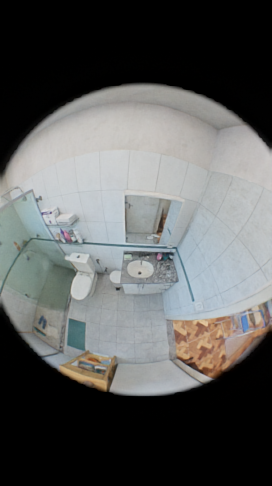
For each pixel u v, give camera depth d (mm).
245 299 216
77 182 571
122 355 657
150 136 380
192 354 609
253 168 144
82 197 680
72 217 735
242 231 320
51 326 612
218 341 664
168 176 610
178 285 1055
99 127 278
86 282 1209
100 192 677
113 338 884
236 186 311
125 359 601
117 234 1033
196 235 803
